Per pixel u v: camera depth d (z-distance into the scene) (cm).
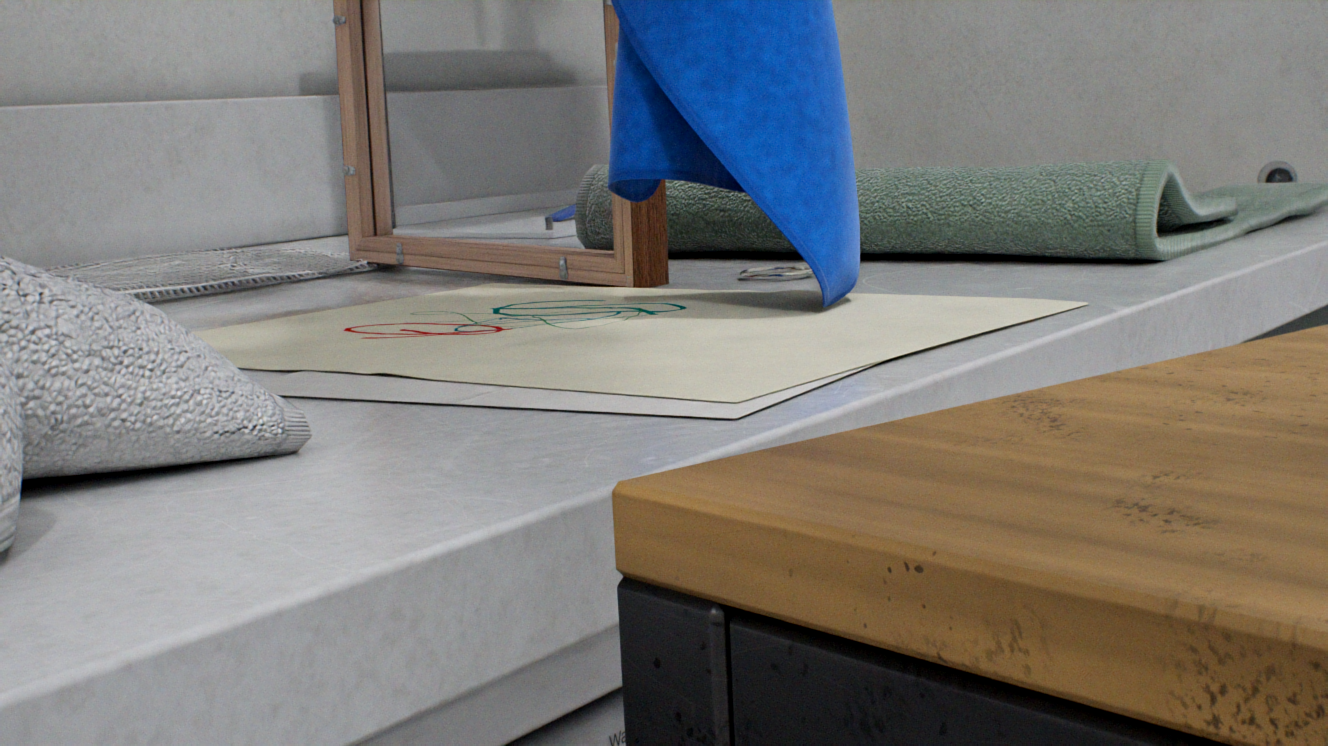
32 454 37.4
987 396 51.0
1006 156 150.3
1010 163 150.2
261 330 64.8
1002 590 22.8
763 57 60.5
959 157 152.7
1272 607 20.5
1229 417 31.9
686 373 49.7
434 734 40.8
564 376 50.2
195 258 89.7
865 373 49.1
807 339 55.4
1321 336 41.0
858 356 51.3
